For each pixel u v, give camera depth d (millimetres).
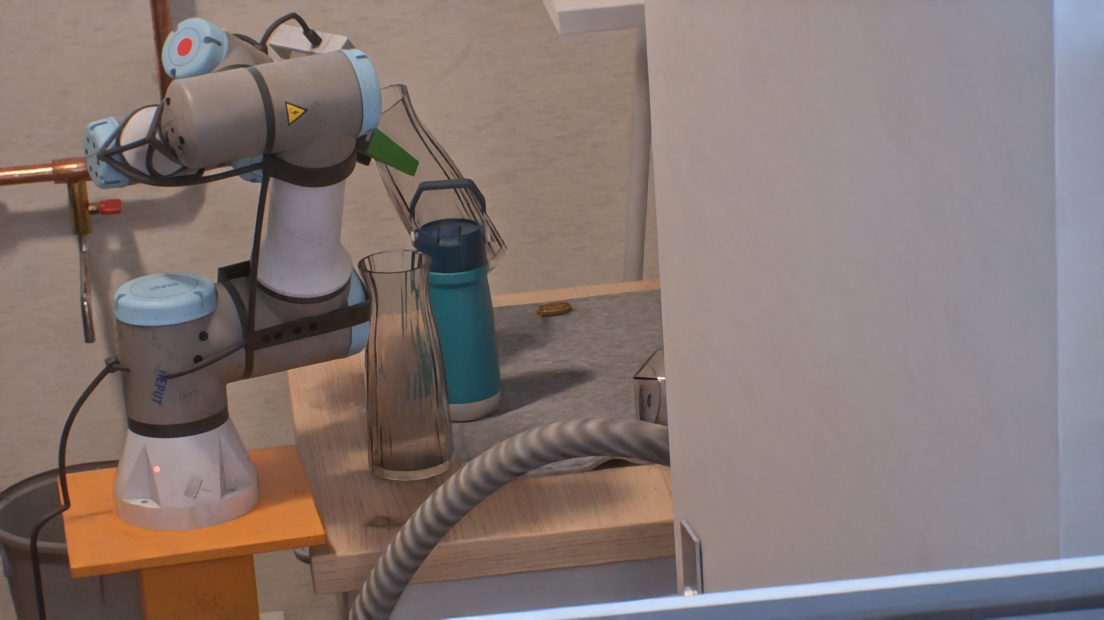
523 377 3234
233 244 3806
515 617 832
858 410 1929
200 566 2873
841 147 1890
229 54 2959
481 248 3086
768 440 2149
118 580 3618
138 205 3777
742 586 2275
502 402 3171
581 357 3278
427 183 3080
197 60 2943
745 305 2160
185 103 2669
